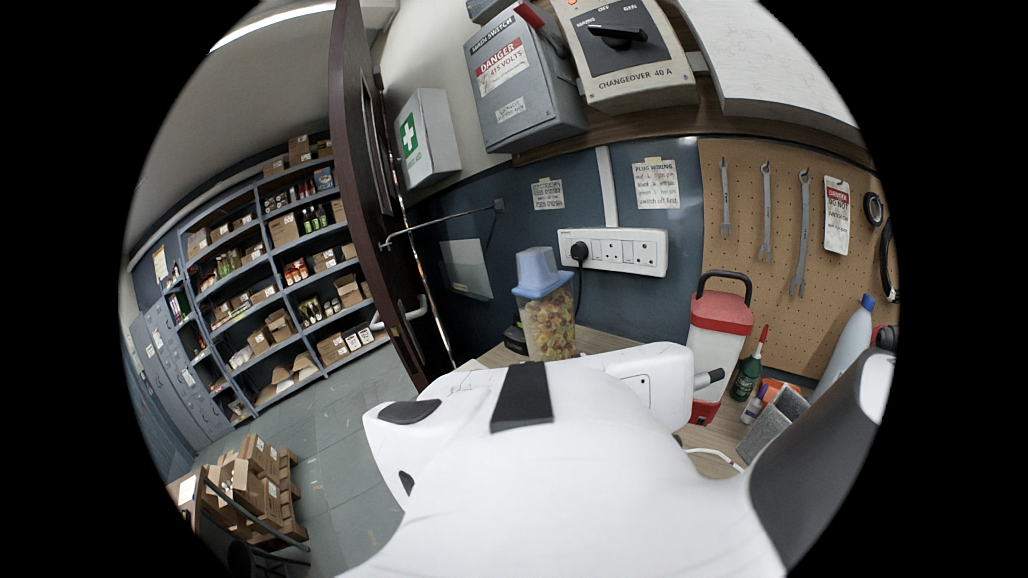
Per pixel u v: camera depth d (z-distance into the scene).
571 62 0.291
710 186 0.254
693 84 0.141
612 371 0.113
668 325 0.430
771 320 0.234
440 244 1.059
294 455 1.001
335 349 2.111
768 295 0.231
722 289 0.303
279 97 0.736
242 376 1.497
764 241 0.203
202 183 0.711
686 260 0.353
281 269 1.829
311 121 1.397
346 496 0.830
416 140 0.646
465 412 0.064
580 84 0.298
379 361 2.219
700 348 0.232
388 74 0.792
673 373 0.105
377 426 0.076
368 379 1.941
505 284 0.813
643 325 0.480
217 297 1.215
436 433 0.060
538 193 0.545
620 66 0.190
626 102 0.242
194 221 0.652
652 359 0.110
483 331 1.099
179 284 0.679
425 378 0.533
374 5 0.347
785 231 0.174
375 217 0.481
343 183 0.337
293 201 1.533
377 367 2.117
